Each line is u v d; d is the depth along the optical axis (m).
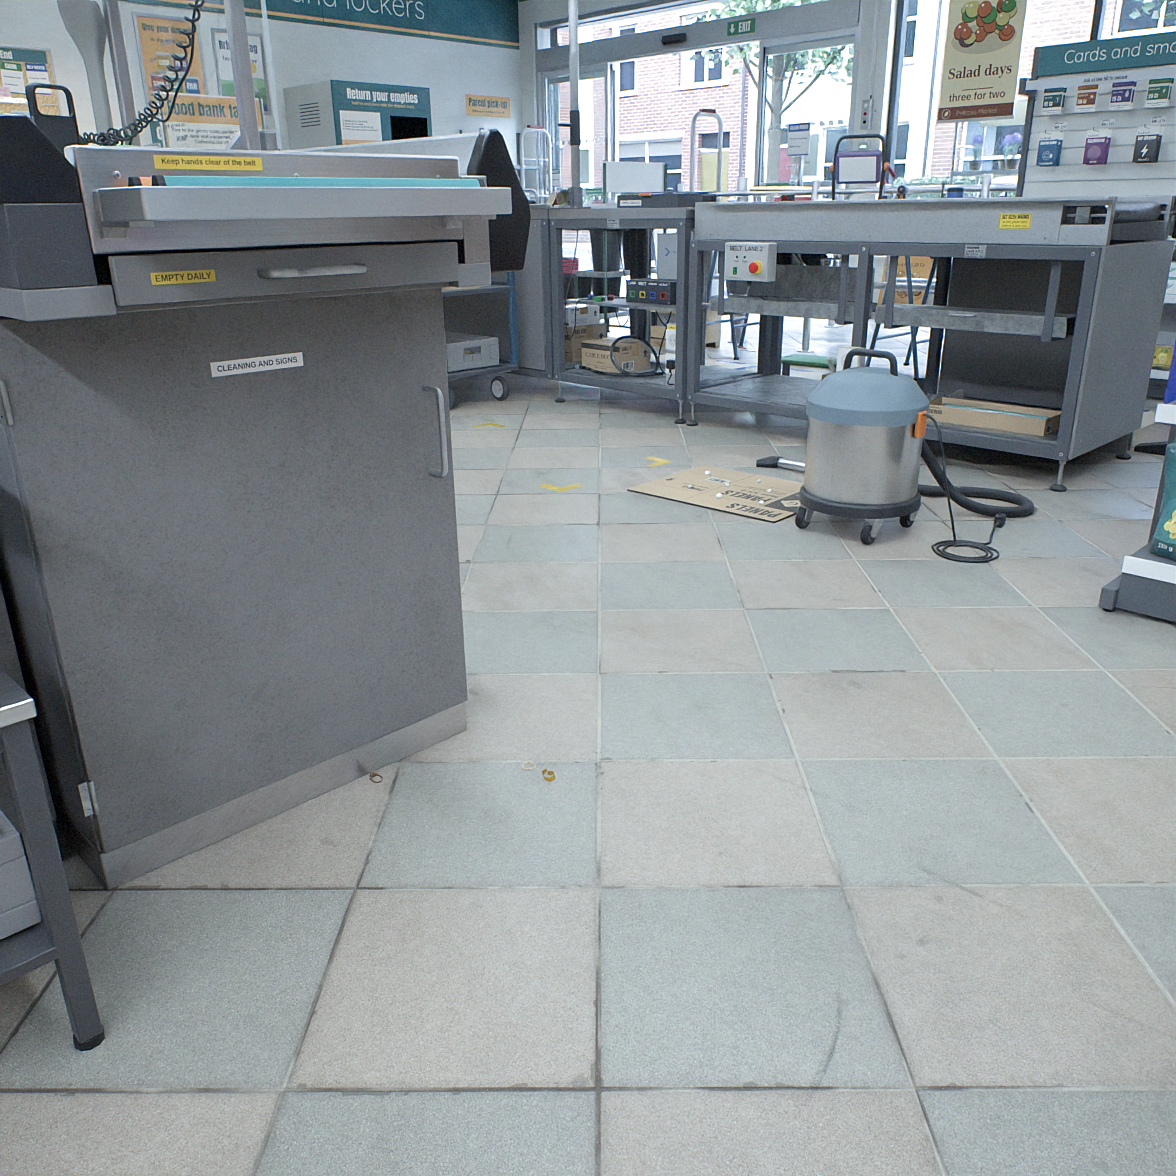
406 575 1.575
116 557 1.248
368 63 9.379
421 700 1.661
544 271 4.570
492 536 2.818
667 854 1.428
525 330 4.750
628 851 1.436
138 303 1.044
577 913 1.311
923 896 1.335
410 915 1.312
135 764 1.332
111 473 1.218
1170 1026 1.120
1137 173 4.649
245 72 1.684
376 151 1.510
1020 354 3.755
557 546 2.728
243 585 1.380
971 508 2.935
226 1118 1.022
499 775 1.632
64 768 1.361
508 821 1.510
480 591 2.416
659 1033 1.120
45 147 0.955
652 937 1.267
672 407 4.591
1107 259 2.927
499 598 2.371
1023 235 3.084
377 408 1.462
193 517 1.305
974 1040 1.105
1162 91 4.426
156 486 1.261
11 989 1.195
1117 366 3.207
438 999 1.172
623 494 3.212
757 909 1.315
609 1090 1.051
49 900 1.035
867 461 2.634
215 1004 1.169
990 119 7.426
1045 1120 1.008
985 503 3.064
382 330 1.436
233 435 1.317
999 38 7.243
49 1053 1.104
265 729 1.461
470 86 10.215
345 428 1.433
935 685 1.917
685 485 3.274
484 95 10.354
